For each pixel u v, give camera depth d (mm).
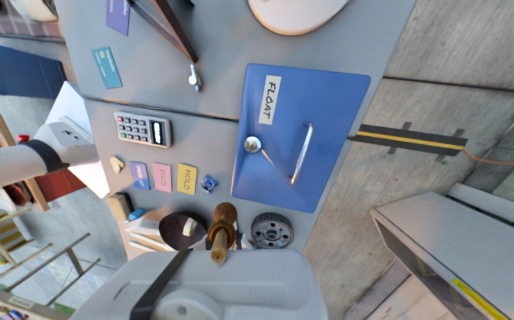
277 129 202
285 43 238
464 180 925
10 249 2040
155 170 382
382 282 1365
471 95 765
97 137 376
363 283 1411
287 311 72
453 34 693
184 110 312
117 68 300
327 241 1291
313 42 232
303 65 245
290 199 241
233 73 268
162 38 266
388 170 977
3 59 838
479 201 828
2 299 1195
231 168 344
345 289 1486
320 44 231
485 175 848
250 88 188
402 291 1301
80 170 595
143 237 495
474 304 557
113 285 108
